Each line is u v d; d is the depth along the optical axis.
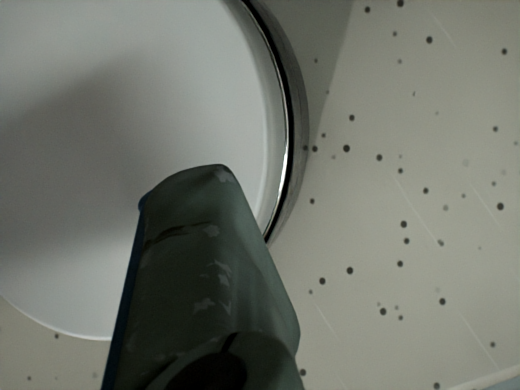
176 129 0.161
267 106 0.158
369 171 0.197
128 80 0.162
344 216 0.199
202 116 0.160
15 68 0.166
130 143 0.163
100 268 0.166
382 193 0.197
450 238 0.195
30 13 0.164
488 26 0.190
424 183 0.195
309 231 0.201
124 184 0.164
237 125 0.158
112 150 0.163
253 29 0.167
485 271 0.194
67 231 0.167
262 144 0.158
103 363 0.214
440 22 0.192
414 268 0.197
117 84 0.162
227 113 0.159
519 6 0.188
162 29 0.160
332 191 0.199
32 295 0.169
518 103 0.190
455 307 0.196
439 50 0.192
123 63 0.162
